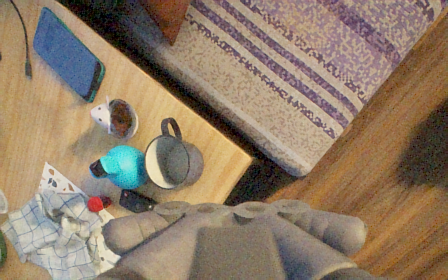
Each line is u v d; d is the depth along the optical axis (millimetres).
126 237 118
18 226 693
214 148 482
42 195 649
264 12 500
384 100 834
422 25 455
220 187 504
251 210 120
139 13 570
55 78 532
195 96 610
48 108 561
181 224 109
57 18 482
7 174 662
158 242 96
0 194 681
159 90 477
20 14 509
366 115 860
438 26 745
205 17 535
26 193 664
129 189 558
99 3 537
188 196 531
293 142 568
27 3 498
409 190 894
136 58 773
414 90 805
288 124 555
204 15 534
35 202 662
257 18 506
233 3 510
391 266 994
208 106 608
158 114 492
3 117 605
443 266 941
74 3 731
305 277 83
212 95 584
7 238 746
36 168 627
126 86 493
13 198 684
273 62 523
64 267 699
